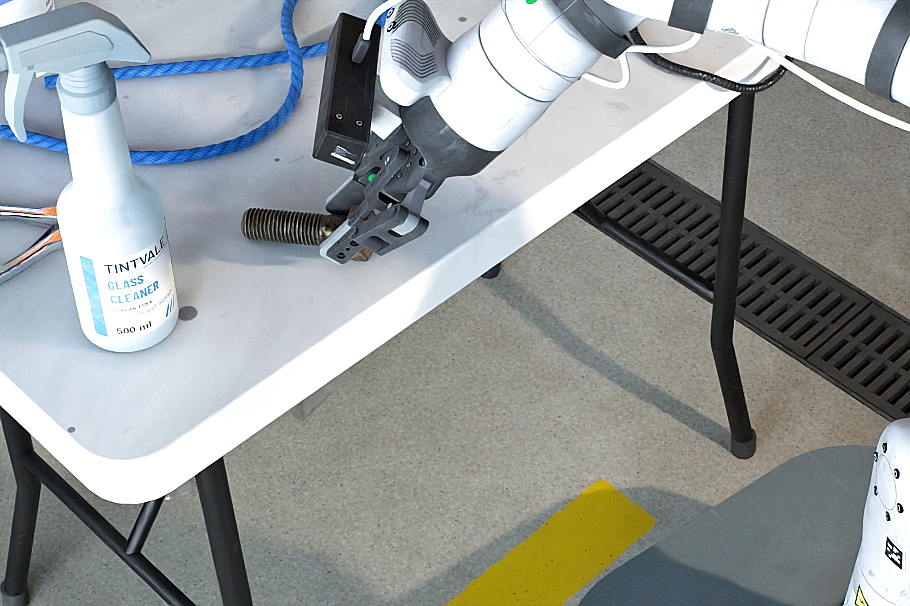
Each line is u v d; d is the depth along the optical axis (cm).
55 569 196.0
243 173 131.6
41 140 133.0
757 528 163.0
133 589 194.1
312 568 196.2
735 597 157.5
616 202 240.0
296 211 128.6
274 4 146.7
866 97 255.3
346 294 122.6
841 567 159.8
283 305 121.8
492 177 131.3
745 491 166.1
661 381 216.0
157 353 118.6
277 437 209.7
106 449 112.6
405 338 221.2
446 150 113.1
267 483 204.7
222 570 144.7
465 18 145.3
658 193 240.6
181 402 115.5
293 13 145.8
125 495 114.3
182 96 138.1
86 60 103.4
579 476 205.5
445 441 209.3
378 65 140.8
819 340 221.1
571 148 133.6
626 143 135.5
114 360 118.1
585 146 133.8
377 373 217.0
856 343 220.8
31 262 124.4
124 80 139.5
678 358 218.8
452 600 193.2
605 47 107.7
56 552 197.6
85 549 197.9
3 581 191.0
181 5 146.6
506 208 128.8
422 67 109.7
